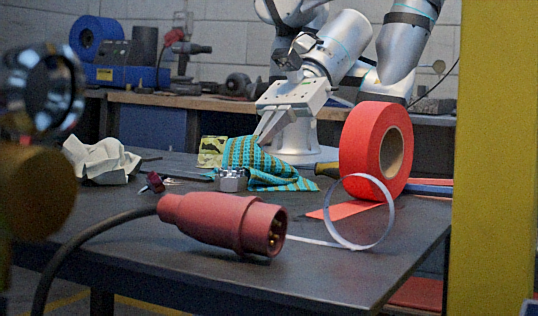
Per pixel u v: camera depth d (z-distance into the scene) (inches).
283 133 55.61
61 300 94.64
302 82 42.92
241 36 132.67
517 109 22.41
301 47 44.05
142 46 125.93
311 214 31.18
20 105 11.52
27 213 10.60
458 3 117.20
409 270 23.30
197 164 44.25
